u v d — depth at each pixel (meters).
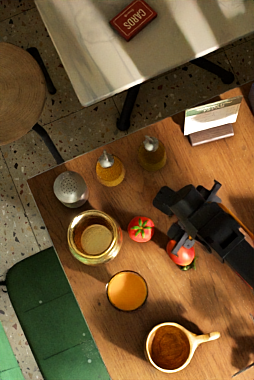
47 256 2.122
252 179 1.831
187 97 2.643
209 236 1.465
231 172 1.836
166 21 1.912
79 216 1.724
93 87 1.890
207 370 1.760
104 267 1.810
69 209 1.836
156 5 1.920
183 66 2.662
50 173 1.853
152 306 1.790
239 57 2.660
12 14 2.721
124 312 1.790
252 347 1.764
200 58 2.578
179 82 2.653
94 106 2.650
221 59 2.661
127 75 1.892
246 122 1.855
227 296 1.787
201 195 1.540
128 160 1.851
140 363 1.768
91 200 1.838
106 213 1.772
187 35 1.904
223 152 1.845
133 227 1.778
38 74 2.206
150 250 1.812
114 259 1.812
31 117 2.185
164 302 1.790
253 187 1.828
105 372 2.058
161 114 2.636
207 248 1.472
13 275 2.117
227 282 1.792
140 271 1.805
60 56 1.908
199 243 1.500
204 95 2.641
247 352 1.763
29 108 2.190
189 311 1.784
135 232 1.777
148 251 1.812
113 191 1.839
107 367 1.770
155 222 1.823
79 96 1.888
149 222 1.785
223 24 1.905
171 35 1.905
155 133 1.859
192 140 1.834
